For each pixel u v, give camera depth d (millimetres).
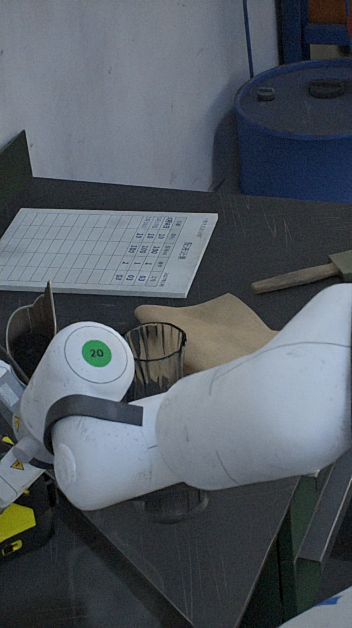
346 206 1876
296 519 1530
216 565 1299
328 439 822
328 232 1820
